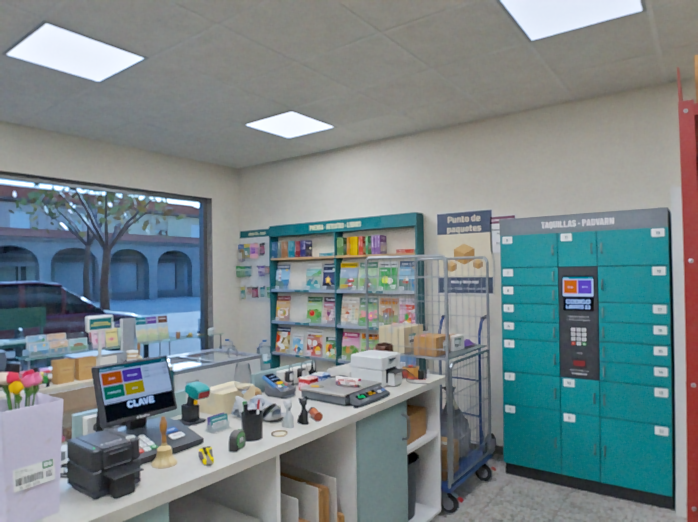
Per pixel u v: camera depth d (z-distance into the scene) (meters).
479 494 3.308
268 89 3.390
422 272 4.407
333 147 5.012
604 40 2.703
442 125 4.300
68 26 2.452
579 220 3.304
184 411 2.057
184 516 1.898
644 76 3.219
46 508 1.254
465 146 4.221
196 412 2.063
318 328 5.146
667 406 2.991
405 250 4.414
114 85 3.252
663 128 3.347
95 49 2.706
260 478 1.886
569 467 3.331
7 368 2.672
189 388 2.027
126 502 1.338
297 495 2.114
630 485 3.107
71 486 1.440
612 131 3.539
